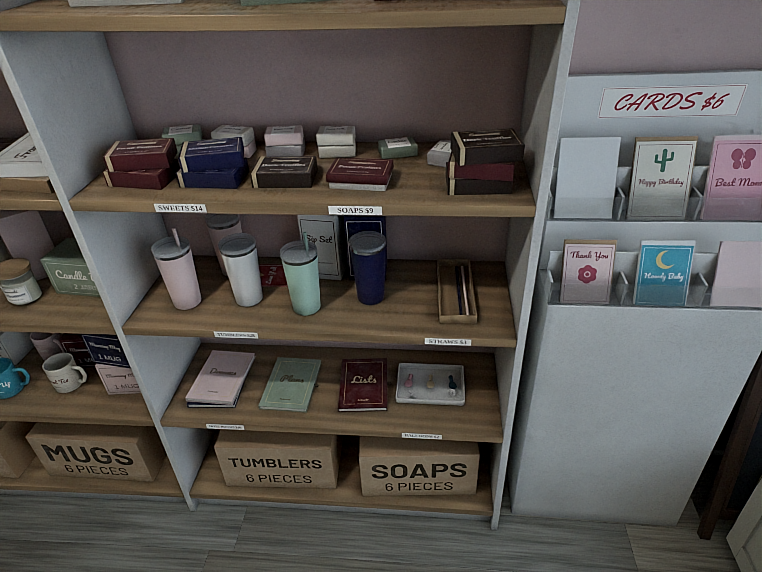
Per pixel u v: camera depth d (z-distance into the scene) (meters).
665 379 1.415
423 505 1.750
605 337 1.352
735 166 1.285
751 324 1.291
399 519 1.824
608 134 1.331
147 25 0.966
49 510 1.908
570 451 1.612
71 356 1.704
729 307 1.282
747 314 1.276
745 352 1.341
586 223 1.342
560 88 0.964
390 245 1.580
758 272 1.258
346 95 1.340
